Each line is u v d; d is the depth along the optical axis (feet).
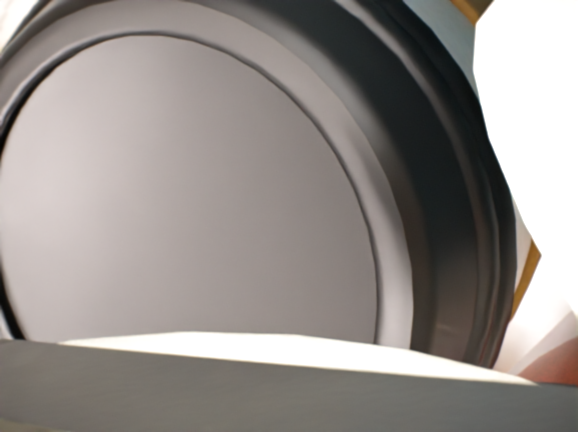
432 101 0.469
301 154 0.466
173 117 0.485
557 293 0.818
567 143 0.300
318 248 0.472
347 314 0.473
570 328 0.820
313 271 0.475
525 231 0.533
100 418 0.166
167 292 0.505
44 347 0.226
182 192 0.491
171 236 0.498
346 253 0.467
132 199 0.501
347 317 0.473
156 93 0.485
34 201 0.521
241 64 0.467
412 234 0.450
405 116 0.456
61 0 0.493
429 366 0.237
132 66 0.486
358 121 0.447
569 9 0.314
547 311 0.824
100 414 0.168
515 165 0.309
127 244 0.507
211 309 0.498
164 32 0.469
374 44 0.466
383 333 0.460
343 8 0.471
